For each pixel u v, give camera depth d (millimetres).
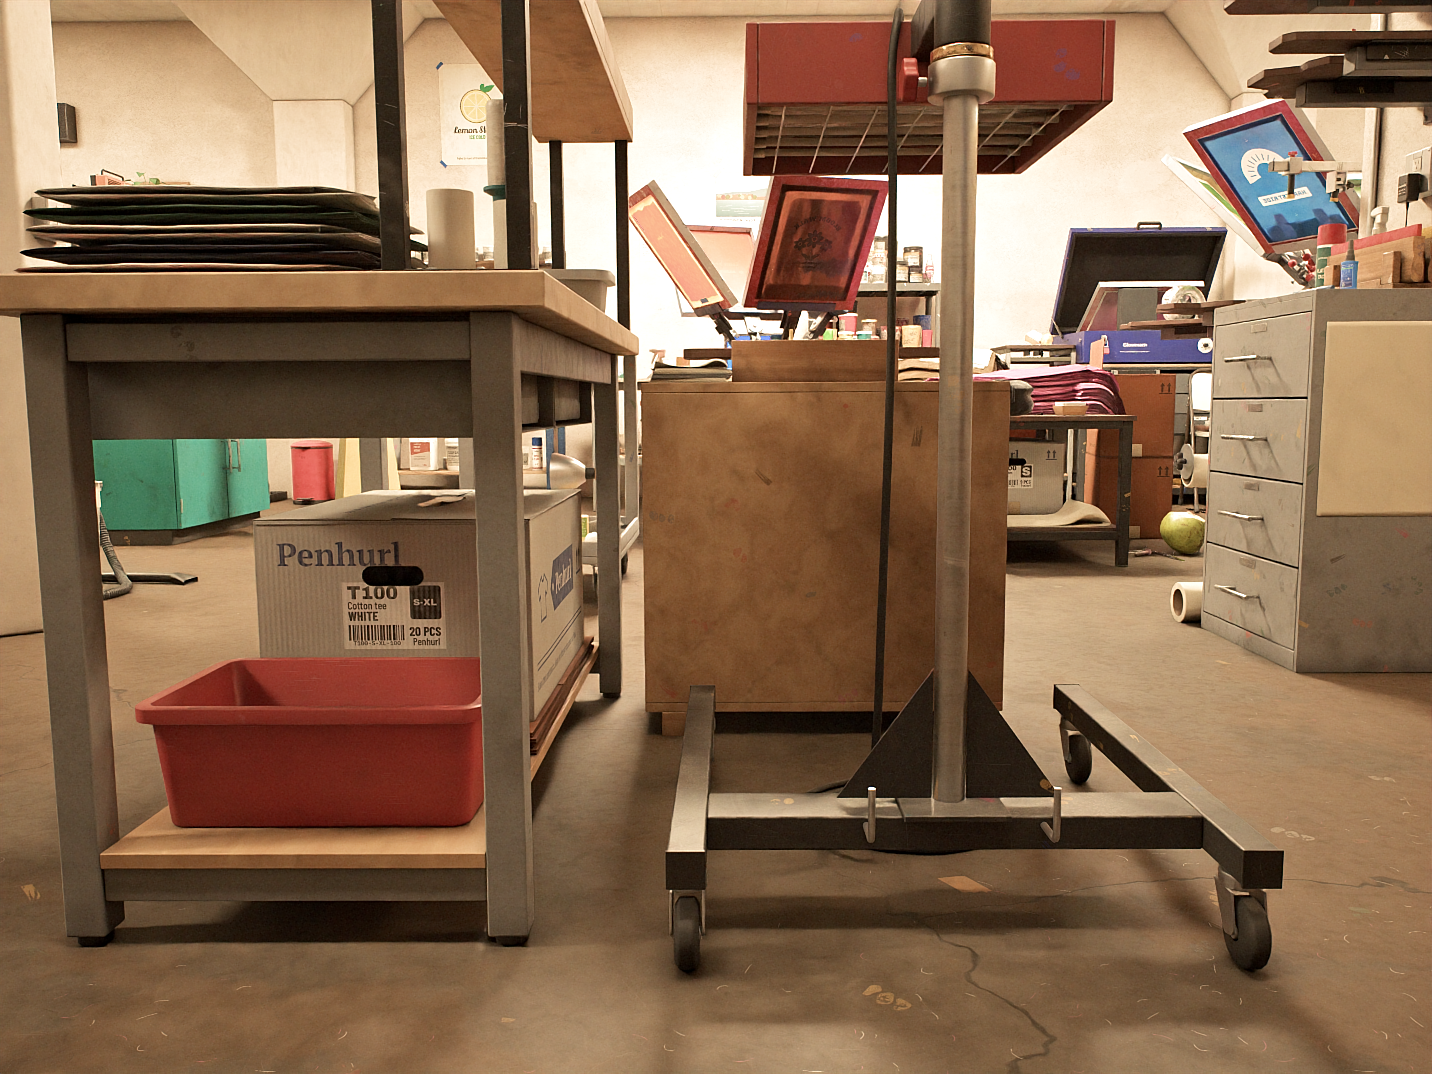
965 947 1269
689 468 2021
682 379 2013
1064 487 6858
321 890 1273
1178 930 1306
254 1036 1097
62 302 1167
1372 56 2446
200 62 7108
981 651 2054
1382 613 2515
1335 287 2732
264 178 7185
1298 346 2514
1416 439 2470
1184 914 1347
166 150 7171
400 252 1170
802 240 4686
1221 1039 1083
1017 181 7149
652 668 2063
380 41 1146
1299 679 2474
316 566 1641
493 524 1219
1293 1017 1121
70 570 1229
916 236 7193
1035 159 1762
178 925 1332
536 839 1589
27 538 3018
